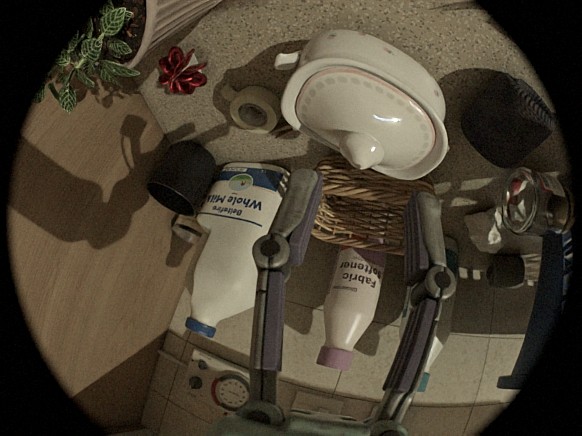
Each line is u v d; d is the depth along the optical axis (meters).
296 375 0.397
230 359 0.424
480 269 0.422
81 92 0.195
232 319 0.465
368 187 0.251
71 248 0.233
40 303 0.178
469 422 0.273
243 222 0.314
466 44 0.128
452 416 0.294
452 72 0.158
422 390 0.271
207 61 0.227
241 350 0.432
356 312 0.340
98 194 0.268
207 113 0.302
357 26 0.157
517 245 0.309
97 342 0.274
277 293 0.072
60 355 0.197
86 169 0.240
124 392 0.319
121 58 0.115
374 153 0.128
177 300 0.486
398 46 0.160
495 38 0.107
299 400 0.362
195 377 0.370
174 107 0.305
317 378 0.390
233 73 0.236
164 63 0.207
